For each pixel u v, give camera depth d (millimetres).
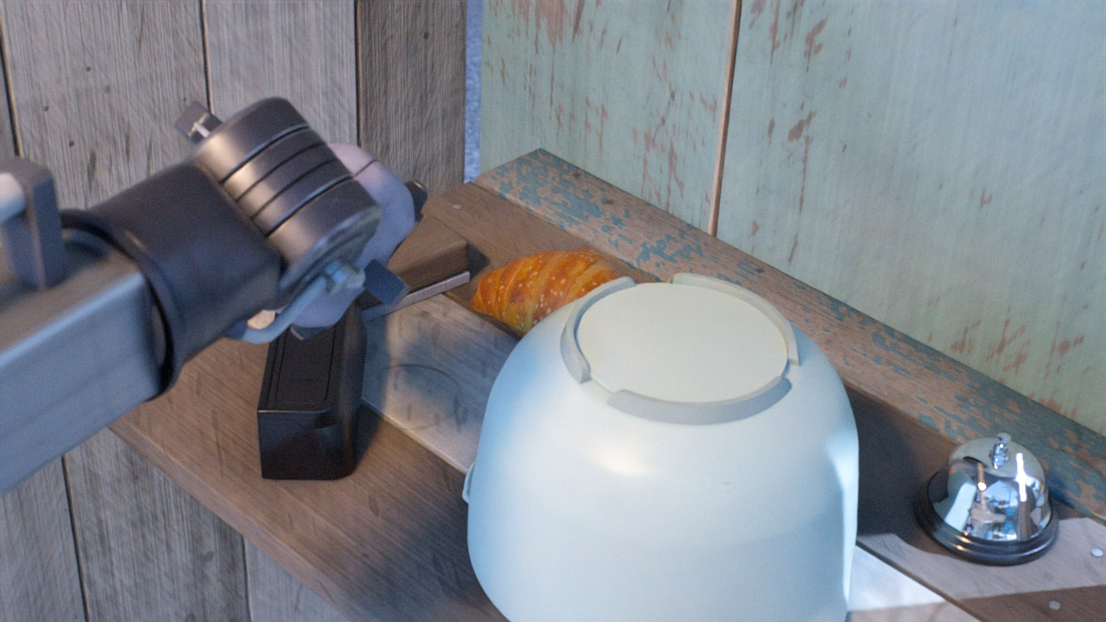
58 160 1174
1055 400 1137
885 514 1046
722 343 938
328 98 1330
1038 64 1051
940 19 1089
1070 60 1034
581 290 1153
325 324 903
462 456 1079
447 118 1437
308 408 1027
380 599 972
